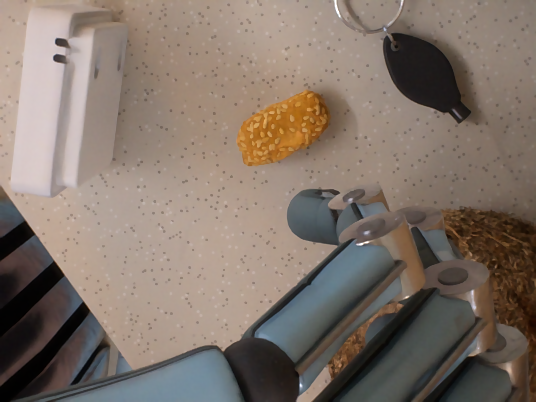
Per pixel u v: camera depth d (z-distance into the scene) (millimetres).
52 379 908
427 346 225
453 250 270
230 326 472
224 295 469
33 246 1006
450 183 452
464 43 440
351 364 219
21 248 981
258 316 470
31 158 391
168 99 454
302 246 462
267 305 469
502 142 447
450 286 239
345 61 445
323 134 452
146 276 470
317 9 442
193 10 446
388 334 225
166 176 461
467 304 235
